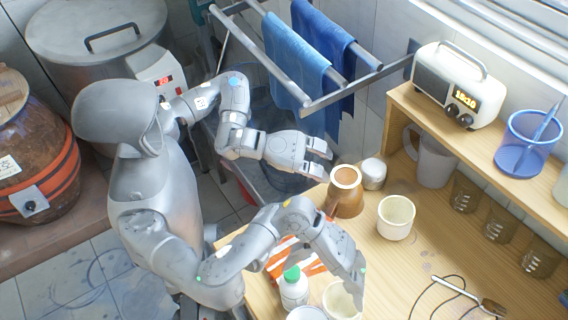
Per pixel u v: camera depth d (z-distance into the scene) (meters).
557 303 0.964
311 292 1.002
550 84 0.872
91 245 2.131
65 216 2.130
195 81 2.453
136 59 1.694
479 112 0.922
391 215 1.096
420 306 0.971
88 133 0.754
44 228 2.096
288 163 0.957
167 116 0.985
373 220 1.108
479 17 0.969
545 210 0.849
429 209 1.119
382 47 1.242
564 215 0.841
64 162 1.913
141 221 0.812
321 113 1.194
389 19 1.168
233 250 0.732
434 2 1.052
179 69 1.752
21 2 1.954
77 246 2.132
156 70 1.735
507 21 0.953
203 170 2.338
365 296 0.990
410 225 1.031
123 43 1.673
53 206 1.999
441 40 1.048
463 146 0.955
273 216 0.788
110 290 1.984
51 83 2.220
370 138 1.513
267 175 1.750
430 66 0.979
